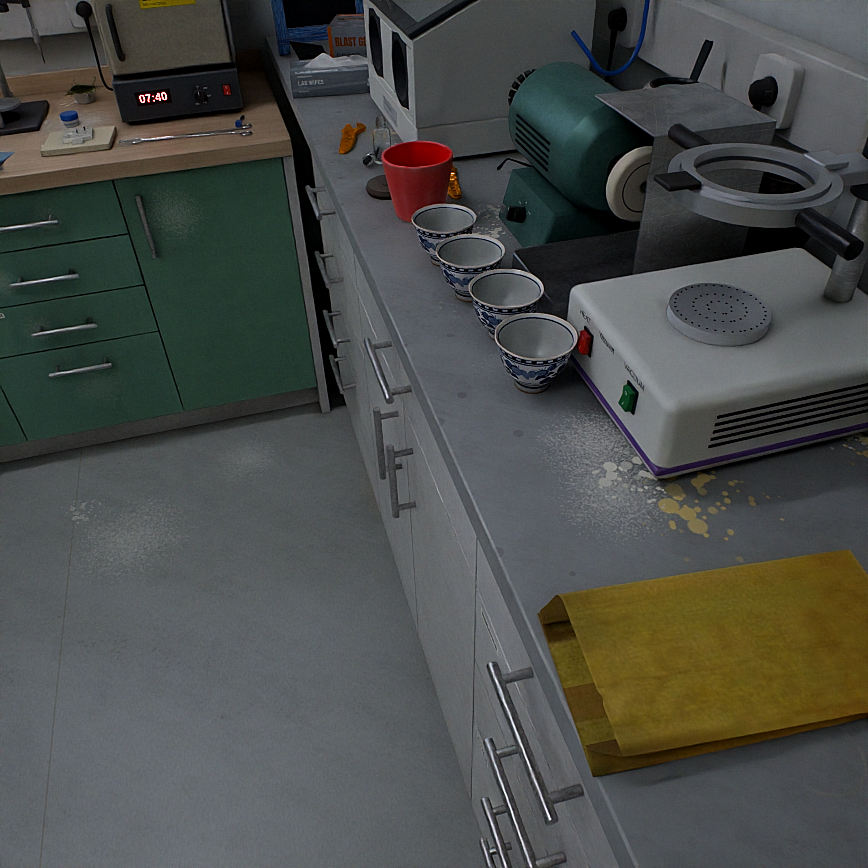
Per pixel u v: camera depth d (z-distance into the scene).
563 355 0.790
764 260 0.850
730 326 0.728
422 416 1.003
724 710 0.536
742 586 0.616
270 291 1.946
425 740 1.476
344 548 1.852
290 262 1.910
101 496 2.010
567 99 0.978
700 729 0.524
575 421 0.809
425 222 1.072
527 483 0.740
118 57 1.653
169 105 1.783
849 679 0.556
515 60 1.270
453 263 1.006
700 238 0.897
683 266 0.847
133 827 1.363
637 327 0.754
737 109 0.853
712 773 0.521
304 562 1.822
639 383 0.706
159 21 1.665
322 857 1.318
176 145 1.689
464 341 0.928
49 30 1.914
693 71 1.106
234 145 1.677
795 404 0.701
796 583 0.619
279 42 1.908
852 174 0.667
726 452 0.719
